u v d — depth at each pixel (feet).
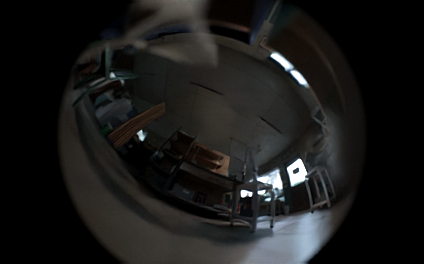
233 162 13.649
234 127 9.020
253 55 3.406
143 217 0.463
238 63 4.635
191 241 0.437
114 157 1.754
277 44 0.435
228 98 7.079
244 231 1.084
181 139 6.599
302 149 5.420
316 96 0.581
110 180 0.497
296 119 5.507
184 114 9.867
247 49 2.960
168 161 5.135
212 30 1.307
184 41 0.437
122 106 3.810
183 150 5.665
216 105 7.929
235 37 1.398
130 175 2.014
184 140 6.550
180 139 6.649
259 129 8.105
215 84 6.499
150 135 14.332
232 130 9.372
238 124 8.607
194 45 0.556
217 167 6.148
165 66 5.878
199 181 4.116
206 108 8.480
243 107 7.193
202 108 8.612
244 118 7.915
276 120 6.681
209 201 4.136
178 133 6.190
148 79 7.260
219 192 4.813
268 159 10.676
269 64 3.347
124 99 4.035
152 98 9.420
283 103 5.324
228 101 7.280
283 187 5.711
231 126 9.058
